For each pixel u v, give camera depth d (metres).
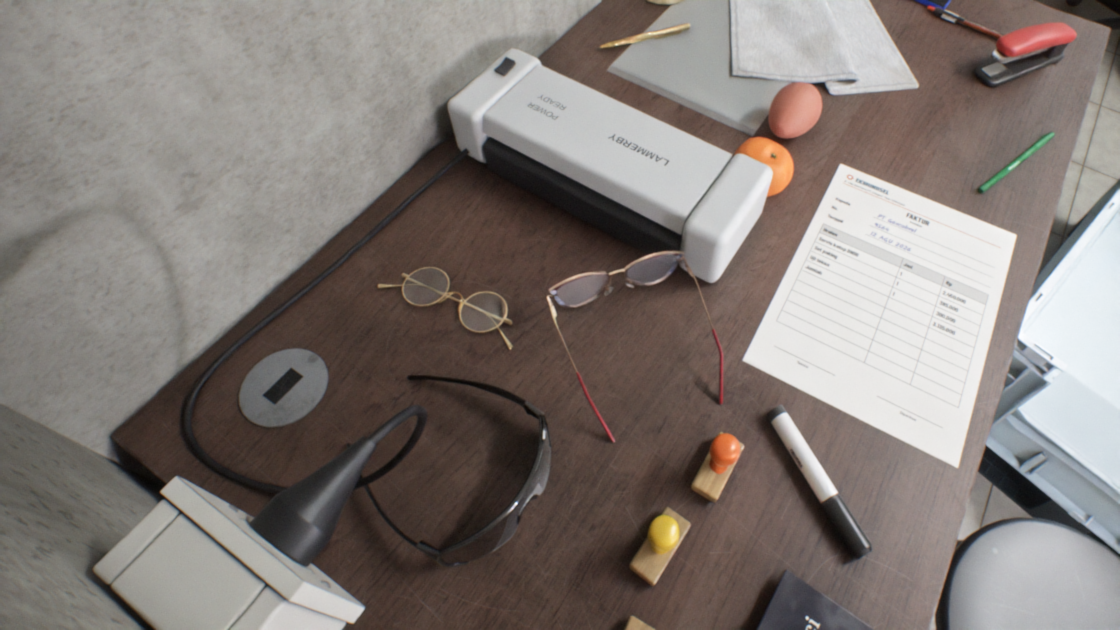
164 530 0.288
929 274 0.694
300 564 0.319
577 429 0.579
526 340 0.627
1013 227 0.738
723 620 0.499
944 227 0.732
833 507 0.535
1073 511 1.187
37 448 0.425
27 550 0.260
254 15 0.504
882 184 0.765
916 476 0.570
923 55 0.908
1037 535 0.828
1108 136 1.921
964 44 0.927
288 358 0.602
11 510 0.289
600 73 0.853
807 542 0.535
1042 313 1.428
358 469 0.343
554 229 0.705
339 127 0.629
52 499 0.346
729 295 0.667
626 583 0.511
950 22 0.955
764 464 0.570
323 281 0.653
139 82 0.453
